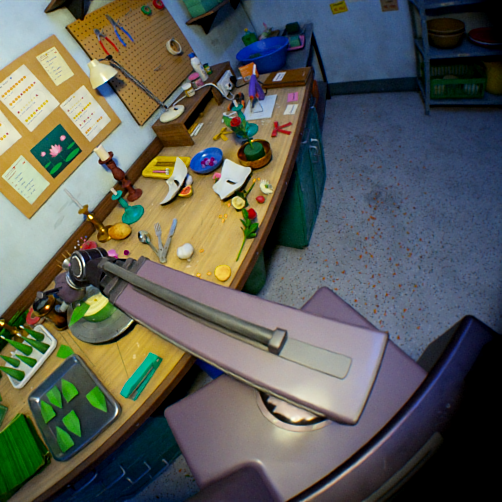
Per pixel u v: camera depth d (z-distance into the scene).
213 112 1.244
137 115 1.190
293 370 0.158
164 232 0.858
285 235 1.219
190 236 0.770
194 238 0.753
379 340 0.115
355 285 0.826
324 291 0.292
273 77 1.067
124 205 1.004
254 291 1.199
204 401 0.292
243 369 0.193
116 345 0.630
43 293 0.582
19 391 0.661
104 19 1.049
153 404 0.444
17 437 0.486
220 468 0.190
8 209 0.940
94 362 0.621
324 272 1.007
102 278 0.461
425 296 0.490
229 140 0.989
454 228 0.487
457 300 0.341
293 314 0.200
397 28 0.862
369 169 1.119
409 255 0.658
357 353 0.124
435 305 0.427
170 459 0.700
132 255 0.873
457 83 0.546
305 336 0.174
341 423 0.107
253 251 0.584
